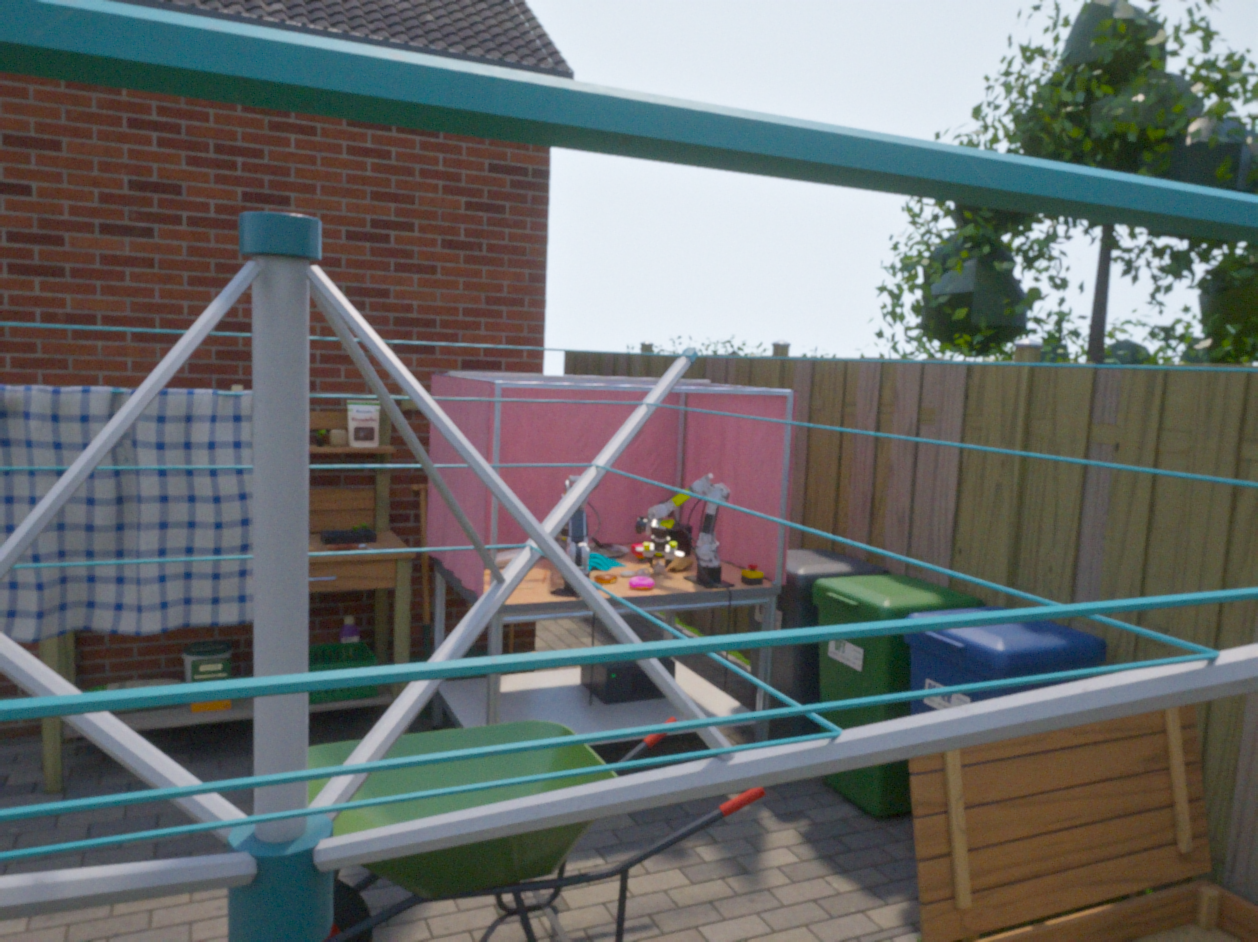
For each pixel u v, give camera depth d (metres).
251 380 4.301
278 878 0.765
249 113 4.164
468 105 0.052
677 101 0.058
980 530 3.865
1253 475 2.885
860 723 3.743
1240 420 2.903
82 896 0.607
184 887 0.690
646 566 4.258
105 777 3.817
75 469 0.589
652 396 1.581
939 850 2.505
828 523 4.792
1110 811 2.764
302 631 0.774
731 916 3.037
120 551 1.278
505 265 4.709
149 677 4.284
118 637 4.212
